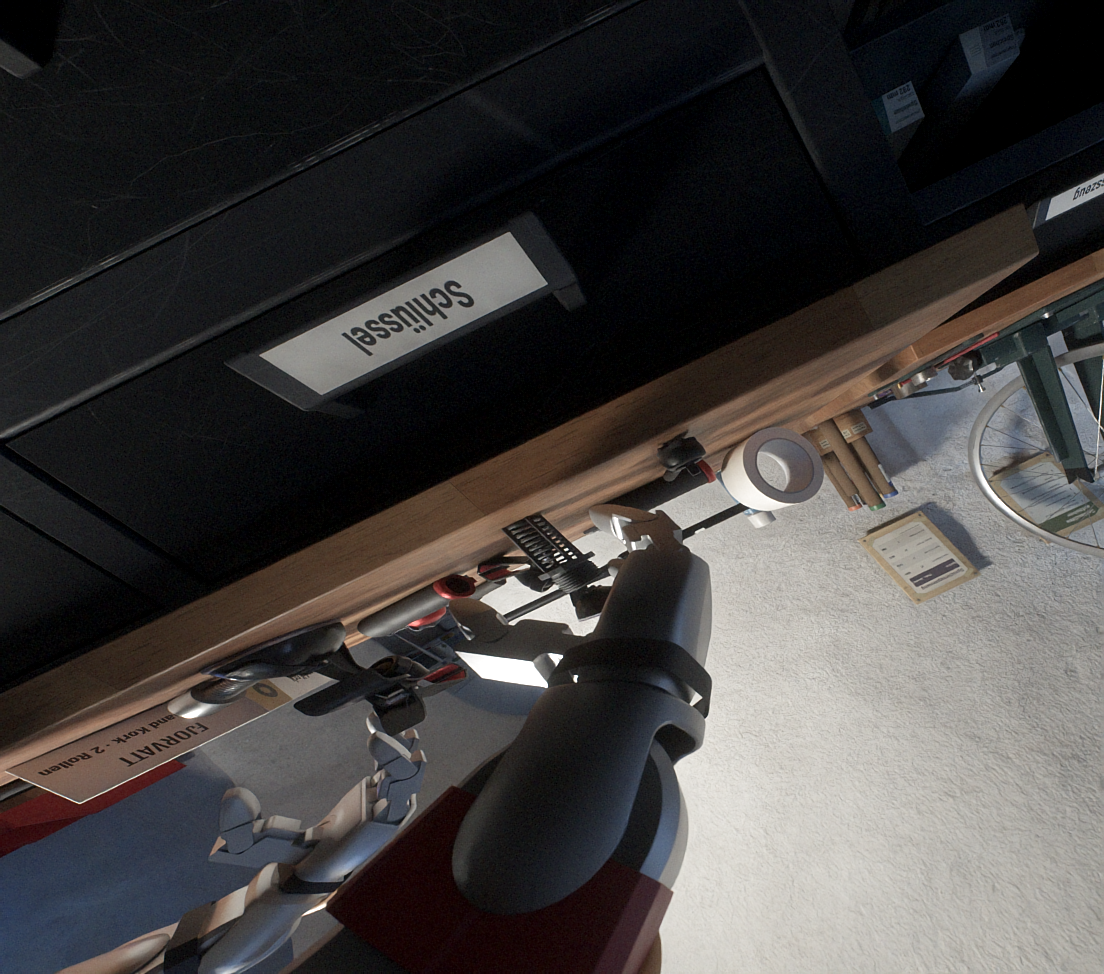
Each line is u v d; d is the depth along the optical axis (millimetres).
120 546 186
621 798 78
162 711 288
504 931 60
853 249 191
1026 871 855
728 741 1108
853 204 180
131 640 173
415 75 149
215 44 140
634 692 100
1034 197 403
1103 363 608
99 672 176
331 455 187
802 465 408
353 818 288
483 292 149
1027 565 1103
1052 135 387
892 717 1050
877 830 965
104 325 160
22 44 134
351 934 60
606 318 183
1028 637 1055
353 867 279
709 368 168
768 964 880
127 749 276
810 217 181
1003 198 400
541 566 234
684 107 163
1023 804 909
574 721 91
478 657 133
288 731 1383
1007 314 408
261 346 139
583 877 66
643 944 70
